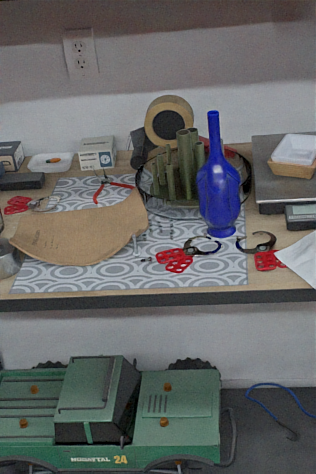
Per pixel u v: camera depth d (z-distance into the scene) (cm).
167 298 124.3
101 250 134.4
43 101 171.2
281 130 169.9
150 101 168.8
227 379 215.3
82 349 214.2
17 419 180.5
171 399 179.6
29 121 174.4
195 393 180.4
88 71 162.9
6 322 210.9
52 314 207.7
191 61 162.6
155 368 215.9
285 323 202.0
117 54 163.2
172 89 166.7
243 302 123.4
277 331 203.9
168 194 147.7
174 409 176.5
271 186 140.9
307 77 162.3
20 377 193.9
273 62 161.1
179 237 136.1
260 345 207.3
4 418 181.4
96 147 164.6
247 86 164.7
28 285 127.9
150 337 209.3
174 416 174.7
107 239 137.6
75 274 129.2
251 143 168.6
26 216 149.2
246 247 130.6
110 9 157.7
